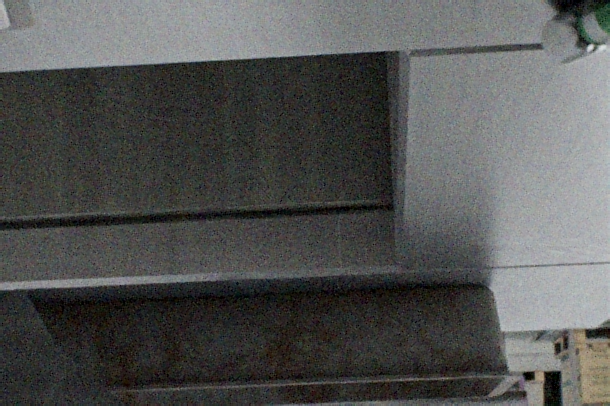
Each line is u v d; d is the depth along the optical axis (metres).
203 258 0.821
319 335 0.878
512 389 15.540
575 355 10.035
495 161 0.521
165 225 0.827
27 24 0.322
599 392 10.180
